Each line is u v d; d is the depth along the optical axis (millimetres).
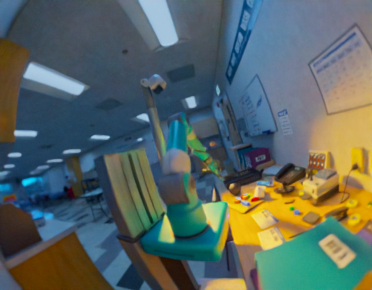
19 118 1271
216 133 5327
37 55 665
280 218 473
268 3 444
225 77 2243
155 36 1429
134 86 2451
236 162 3696
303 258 162
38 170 6495
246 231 499
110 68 1653
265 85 1075
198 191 3444
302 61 502
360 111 220
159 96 3332
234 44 1298
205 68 2517
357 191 244
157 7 909
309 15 248
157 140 603
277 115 1050
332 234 157
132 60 1681
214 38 1619
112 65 1605
